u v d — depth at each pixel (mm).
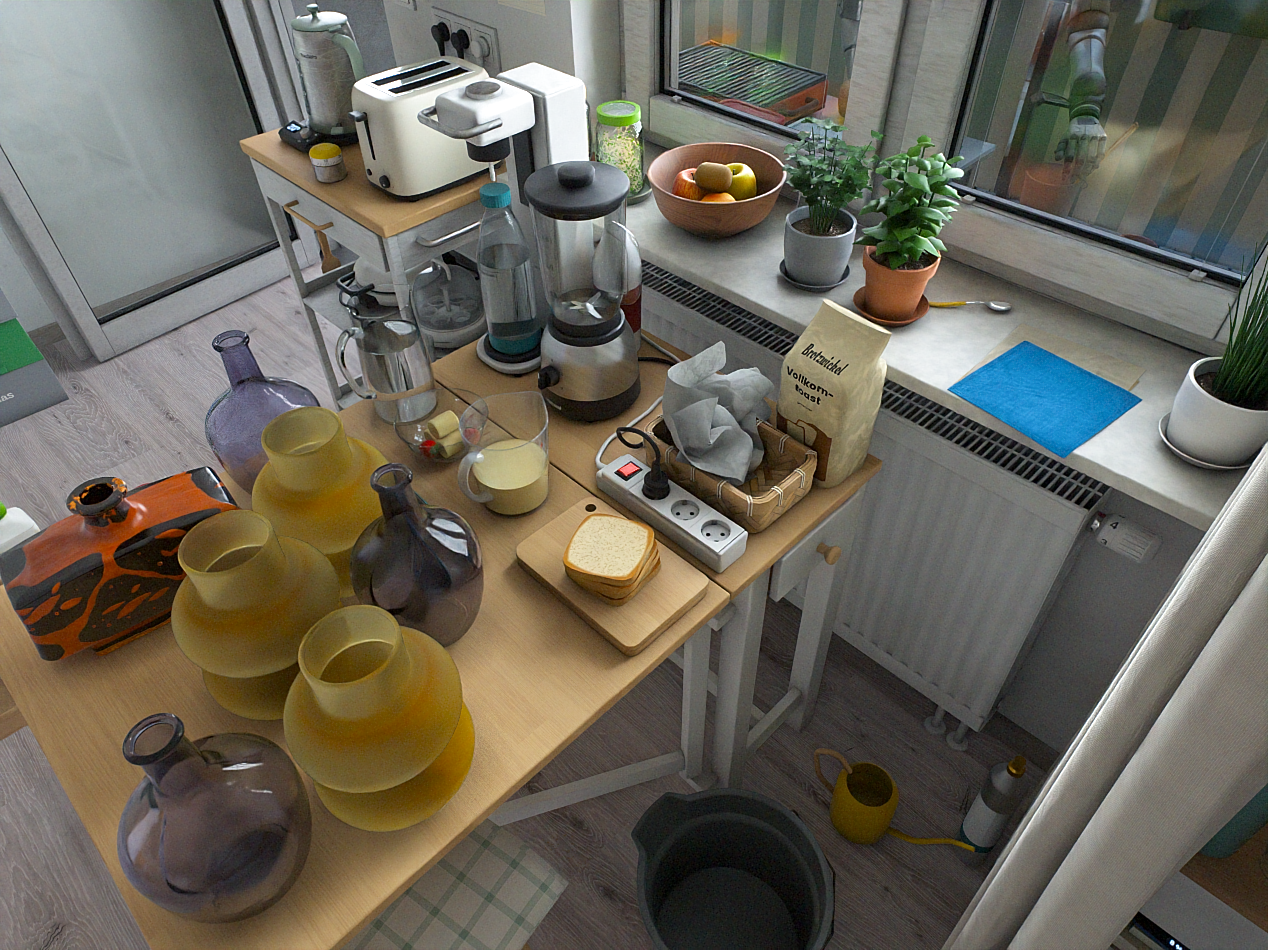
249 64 2712
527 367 1451
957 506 1390
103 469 2415
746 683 1379
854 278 1420
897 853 1615
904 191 1196
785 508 1195
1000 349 1266
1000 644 1475
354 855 884
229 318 2954
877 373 1154
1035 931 761
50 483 2377
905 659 1685
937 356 1261
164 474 2396
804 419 1200
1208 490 1054
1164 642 584
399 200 1716
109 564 988
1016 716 1728
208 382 2696
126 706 1015
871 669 1902
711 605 1102
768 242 1512
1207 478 1069
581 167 1157
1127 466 1087
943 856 1610
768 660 1922
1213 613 545
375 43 3150
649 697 1859
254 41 2743
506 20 1772
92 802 933
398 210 1686
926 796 1693
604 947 1507
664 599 1083
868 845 1626
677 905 1548
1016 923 883
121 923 1557
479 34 1841
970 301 1364
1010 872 833
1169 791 569
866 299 1329
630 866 1604
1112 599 1423
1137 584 1375
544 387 1319
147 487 1067
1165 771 568
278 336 2873
